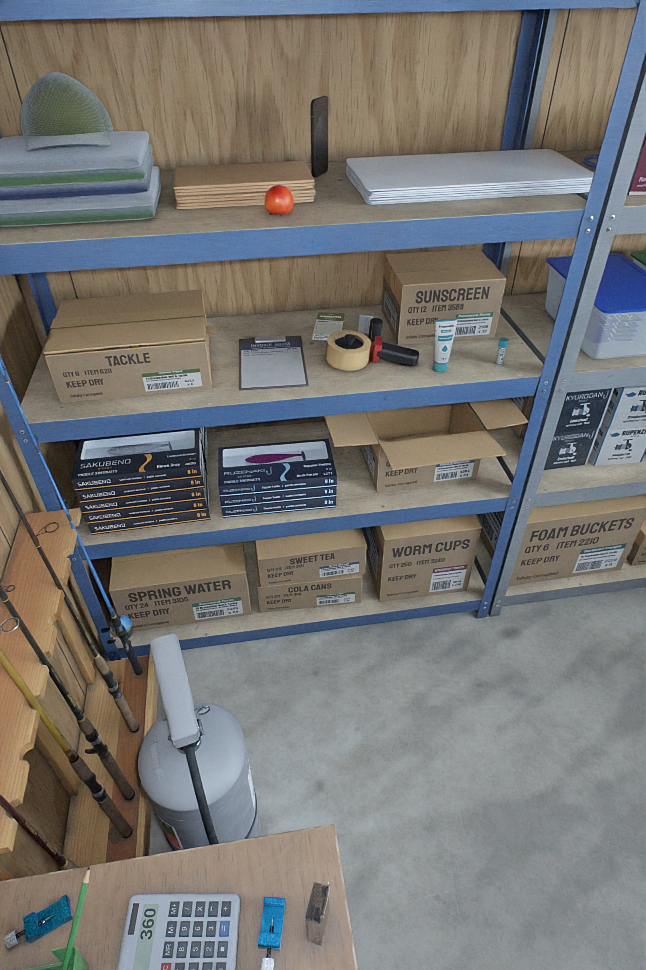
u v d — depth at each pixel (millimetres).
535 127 1508
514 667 1924
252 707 1828
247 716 1807
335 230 1150
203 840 1152
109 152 1123
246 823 1230
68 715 1578
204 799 1018
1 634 1155
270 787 1653
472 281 1480
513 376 1446
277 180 1209
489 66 1407
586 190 1274
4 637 1150
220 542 1642
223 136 1416
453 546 1869
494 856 1523
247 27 1291
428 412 1870
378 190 1209
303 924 799
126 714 1580
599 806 1610
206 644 1929
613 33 1403
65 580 1263
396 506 1675
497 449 1566
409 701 1839
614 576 2072
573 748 1728
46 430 1334
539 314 1692
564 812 1600
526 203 1227
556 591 2040
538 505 1745
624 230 1240
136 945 768
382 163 1353
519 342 1572
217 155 1439
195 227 1134
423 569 1920
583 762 1698
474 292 1499
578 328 1372
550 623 2049
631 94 1073
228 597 1888
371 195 1213
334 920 802
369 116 1436
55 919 799
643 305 1416
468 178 1259
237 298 1675
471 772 1679
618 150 1146
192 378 1390
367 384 1424
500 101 1458
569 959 1367
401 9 945
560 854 1525
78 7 884
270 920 797
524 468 1634
